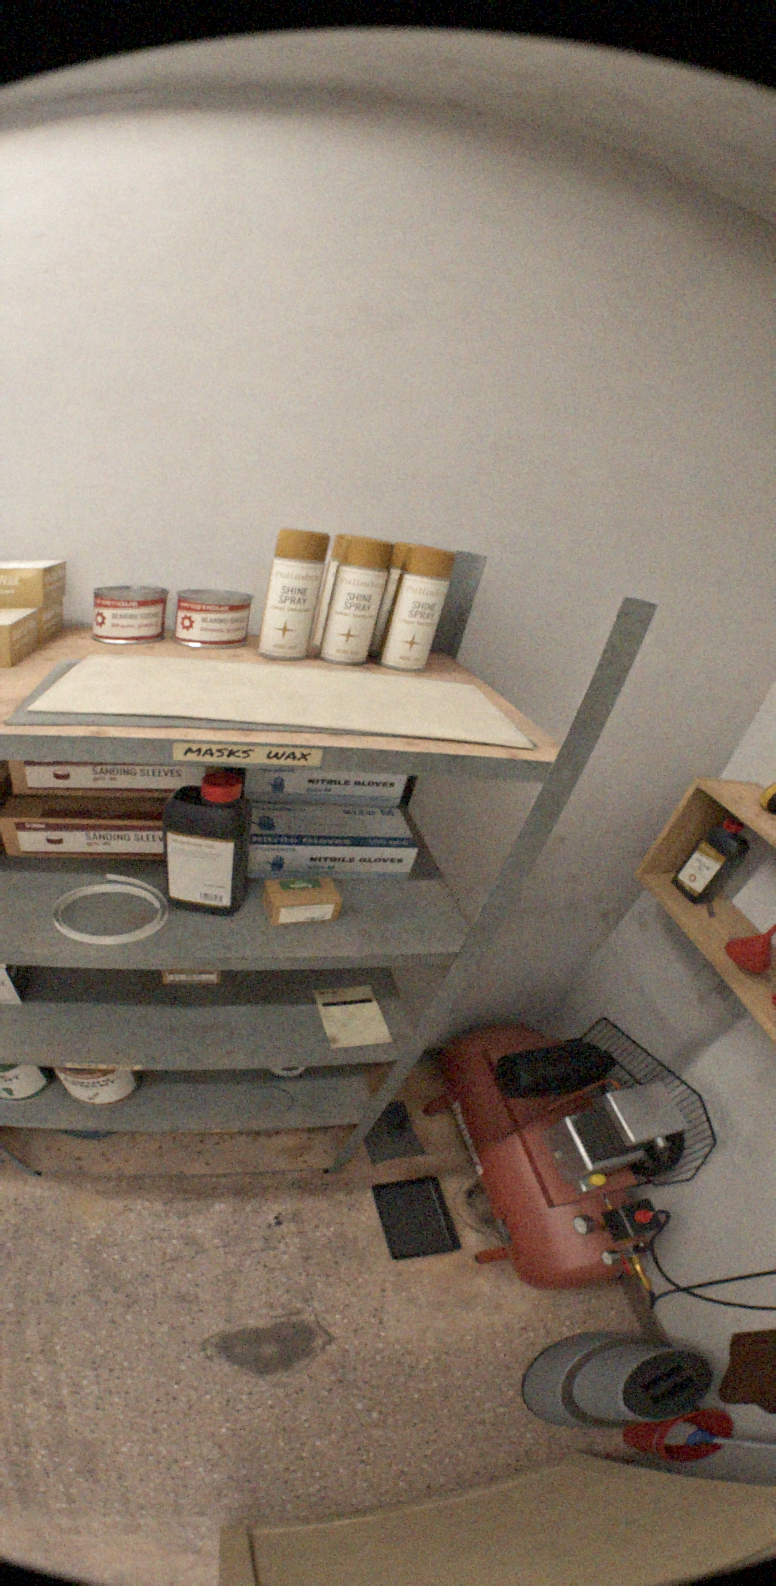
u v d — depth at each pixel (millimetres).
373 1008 1014
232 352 530
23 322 411
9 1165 1265
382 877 856
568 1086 1332
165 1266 1103
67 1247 1076
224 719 497
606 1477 365
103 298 417
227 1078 1194
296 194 319
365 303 498
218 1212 1307
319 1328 998
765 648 1026
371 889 832
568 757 547
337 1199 1418
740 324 525
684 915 1121
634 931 1525
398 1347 961
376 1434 658
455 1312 1086
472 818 1197
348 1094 1213
